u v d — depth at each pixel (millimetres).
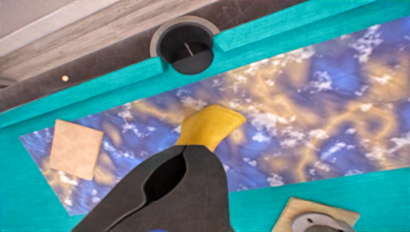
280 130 316
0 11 887
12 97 354
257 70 298
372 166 304
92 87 317
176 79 327
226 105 322
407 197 307
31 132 418
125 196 69
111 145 387
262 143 327
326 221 316
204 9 259
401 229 322
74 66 315
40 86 337
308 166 323
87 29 1085
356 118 290
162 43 282
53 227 487
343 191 324
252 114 318
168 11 979
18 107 357
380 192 313
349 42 267
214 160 97
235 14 250
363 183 314
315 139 309
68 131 393
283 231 355
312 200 338
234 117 202
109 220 58
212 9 255
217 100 323
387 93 274
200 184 74
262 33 250
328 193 330
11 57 1228
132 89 347
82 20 1076
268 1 240
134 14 1015
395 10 249
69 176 430
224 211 58
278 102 305
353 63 272
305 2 232
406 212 313
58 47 1148
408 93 269
